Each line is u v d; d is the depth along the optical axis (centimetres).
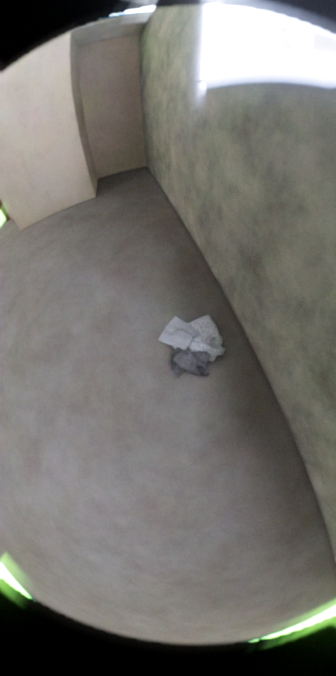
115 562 41.8
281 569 39.2
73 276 126.6
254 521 60.2
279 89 22.3
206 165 80.5
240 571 42.1
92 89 94.6
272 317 76.6
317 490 62.8
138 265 130.9
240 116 41.7
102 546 47.1
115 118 153.2
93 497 62.9
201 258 134.9
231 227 83.8
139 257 134.8
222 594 30.6
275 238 58.5
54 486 61.5
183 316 112.3
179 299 117.7
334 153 24.5
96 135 165.3
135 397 90.1
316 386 59.0
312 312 53.3
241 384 94.7
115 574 35.8
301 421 72.2
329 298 45.1
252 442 81.0
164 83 68.4
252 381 95.5
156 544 52.6
